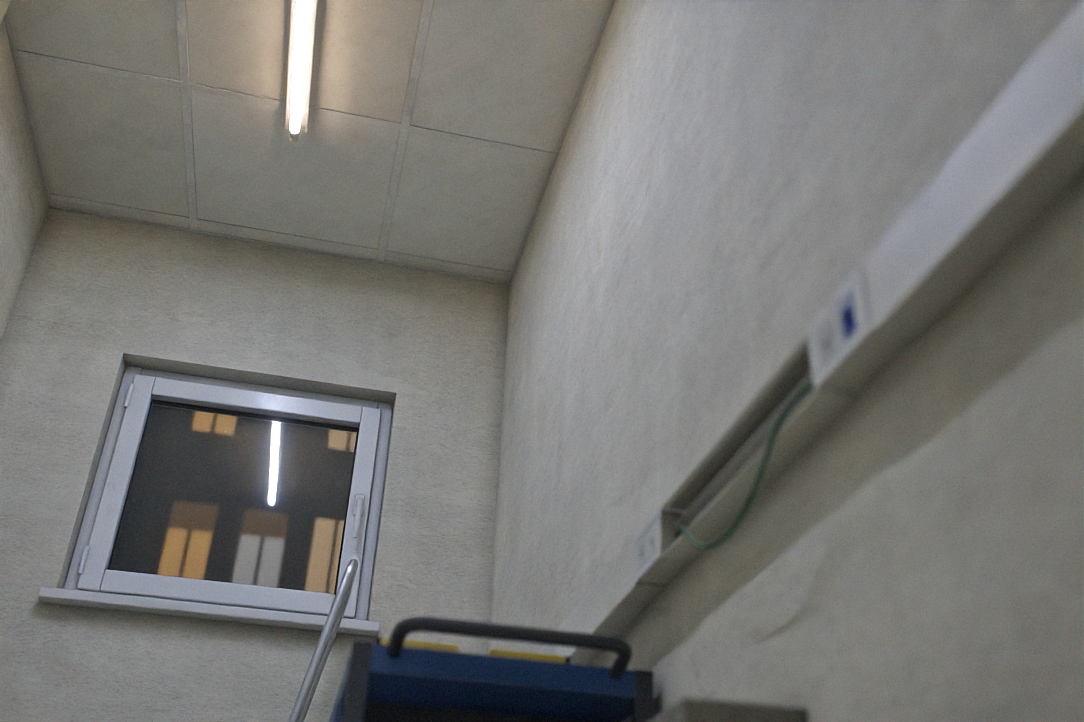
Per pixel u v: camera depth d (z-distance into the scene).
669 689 1.558
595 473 2.177
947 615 0.915
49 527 2.975
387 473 3.303
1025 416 0.853
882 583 1.026
